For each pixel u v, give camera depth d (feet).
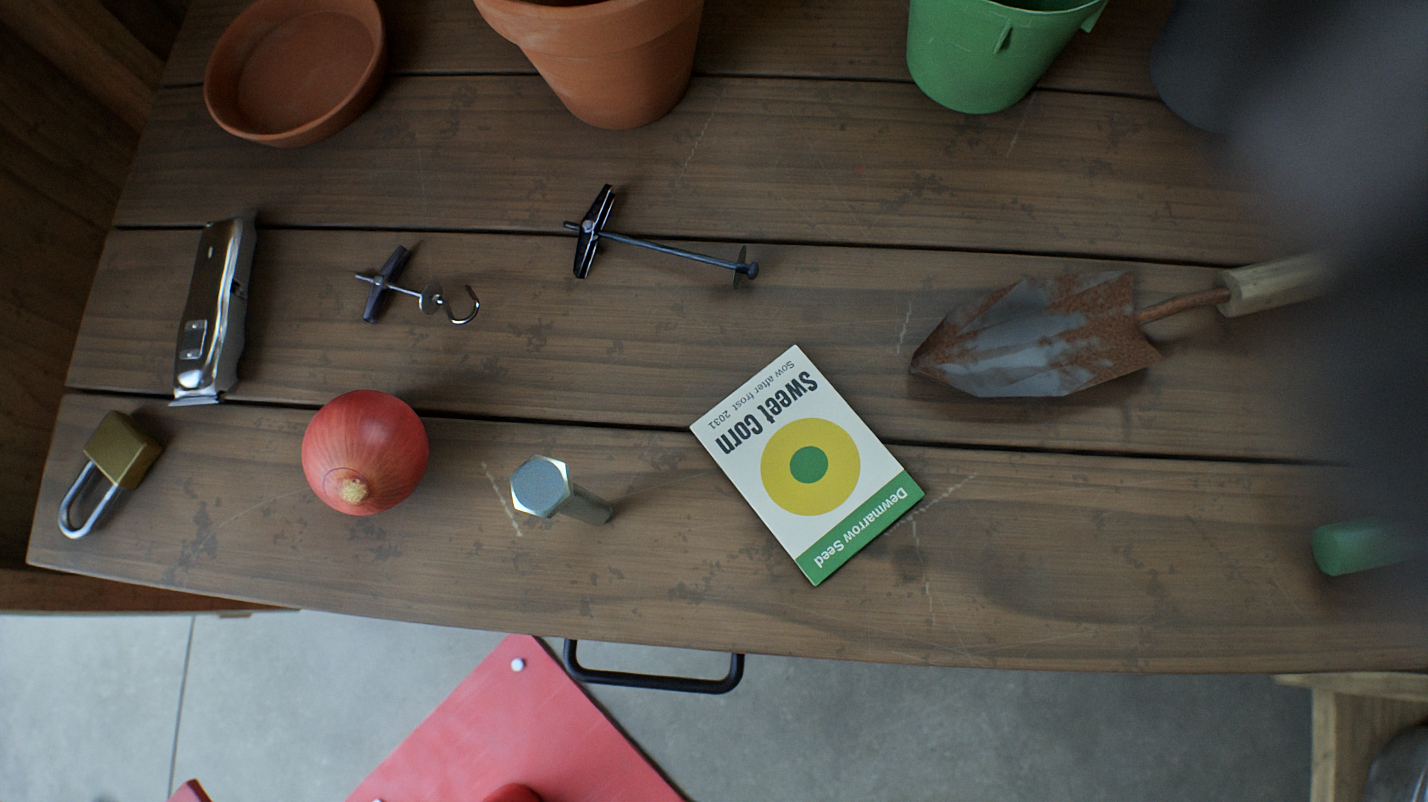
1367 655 1.263
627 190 1.624
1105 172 1.567
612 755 3.920
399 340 1.560
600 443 1.474
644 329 1.532
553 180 1.642
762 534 1.407
